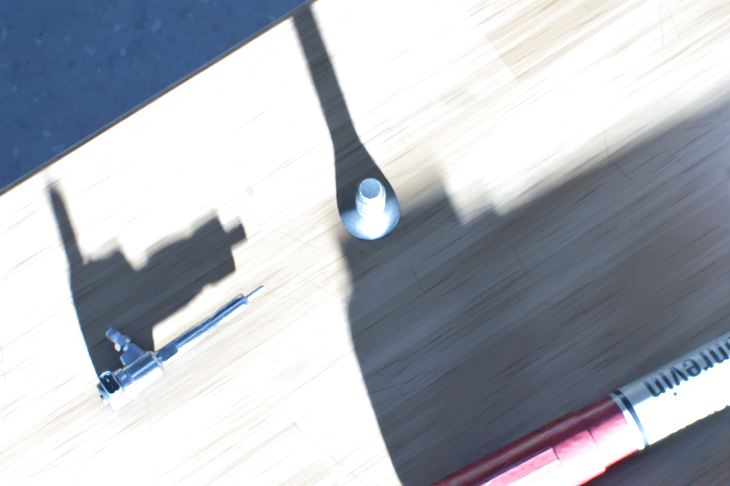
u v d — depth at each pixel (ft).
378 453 1.770
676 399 1.726
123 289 1.809
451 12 1.879
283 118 1.852
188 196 1.832
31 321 1.801
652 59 1.868
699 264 1.816
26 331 1.798
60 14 4.904
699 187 1.835
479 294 1.808
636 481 1.764
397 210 1.824
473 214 1.828
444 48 1.870
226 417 1.778
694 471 1.767
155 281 1.811
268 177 1.837
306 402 1.782
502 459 1.715
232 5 4.911
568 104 1.856
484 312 1.804
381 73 1.863
